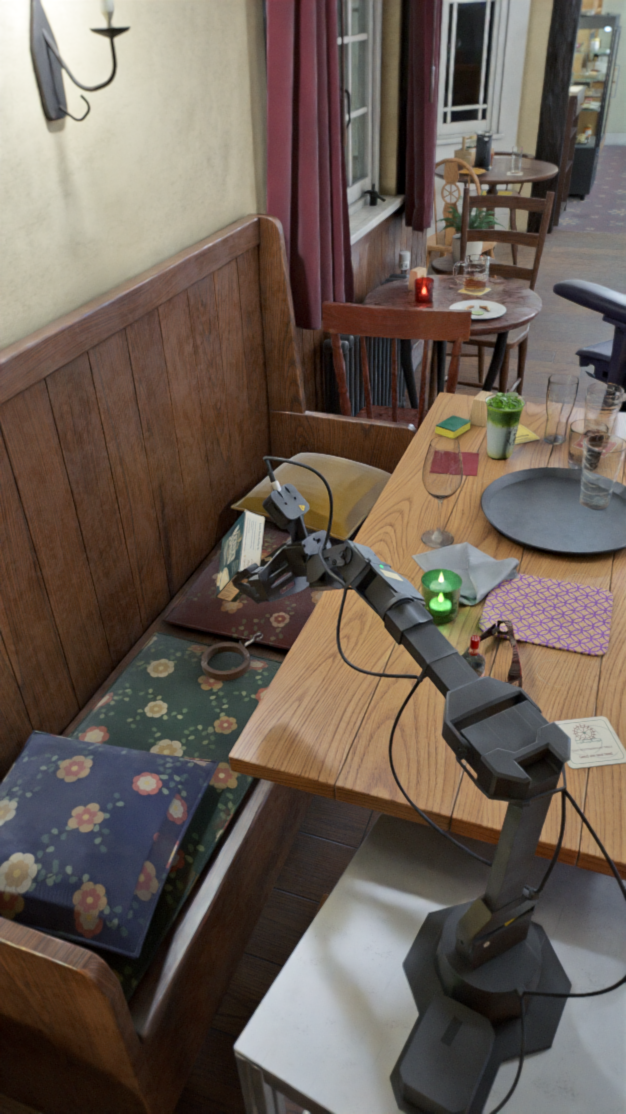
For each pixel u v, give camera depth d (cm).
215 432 214.8
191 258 185.0
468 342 350.6
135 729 163.8
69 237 152.0
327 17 214.2
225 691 171.7
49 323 151.0
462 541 170.7
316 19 210.8
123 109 160.5
